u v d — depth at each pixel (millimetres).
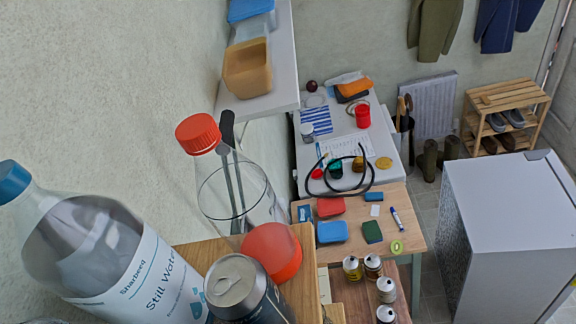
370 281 1233
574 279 1332
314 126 1994
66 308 354
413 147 2421
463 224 1340
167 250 350
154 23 680
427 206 2383
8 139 329
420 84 2245
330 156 1786
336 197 1524
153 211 546
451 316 1828
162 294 332
